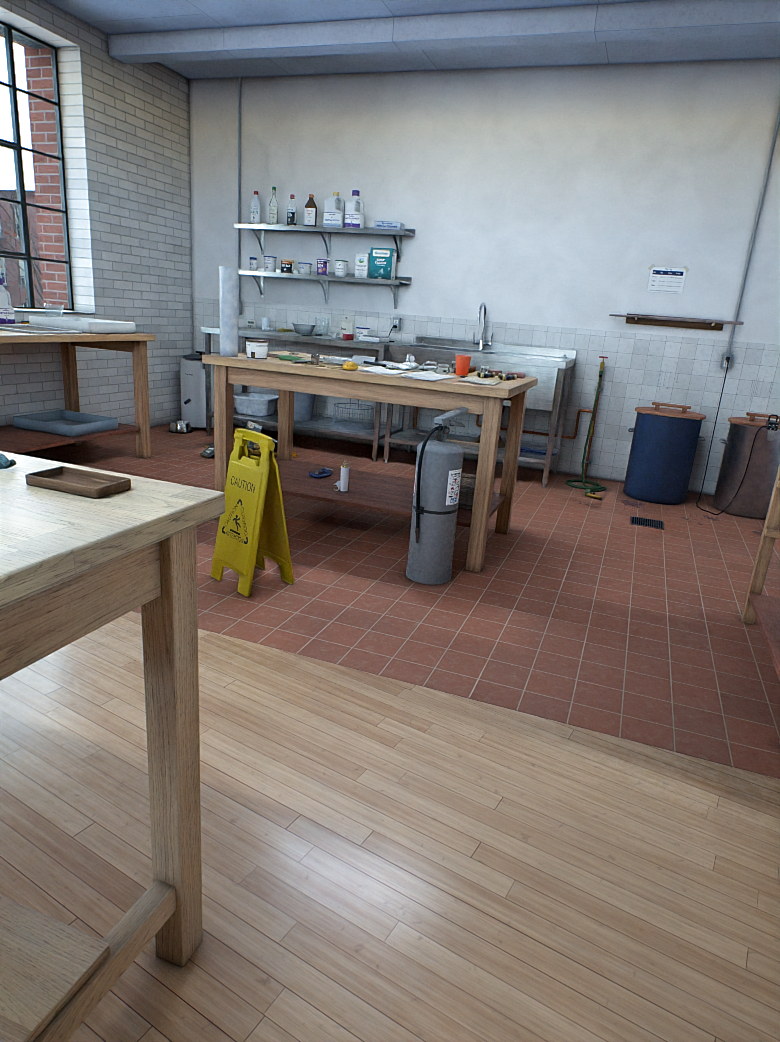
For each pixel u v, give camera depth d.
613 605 2.888
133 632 2.336
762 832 1.625
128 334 4.394
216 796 1.599
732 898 1.426
